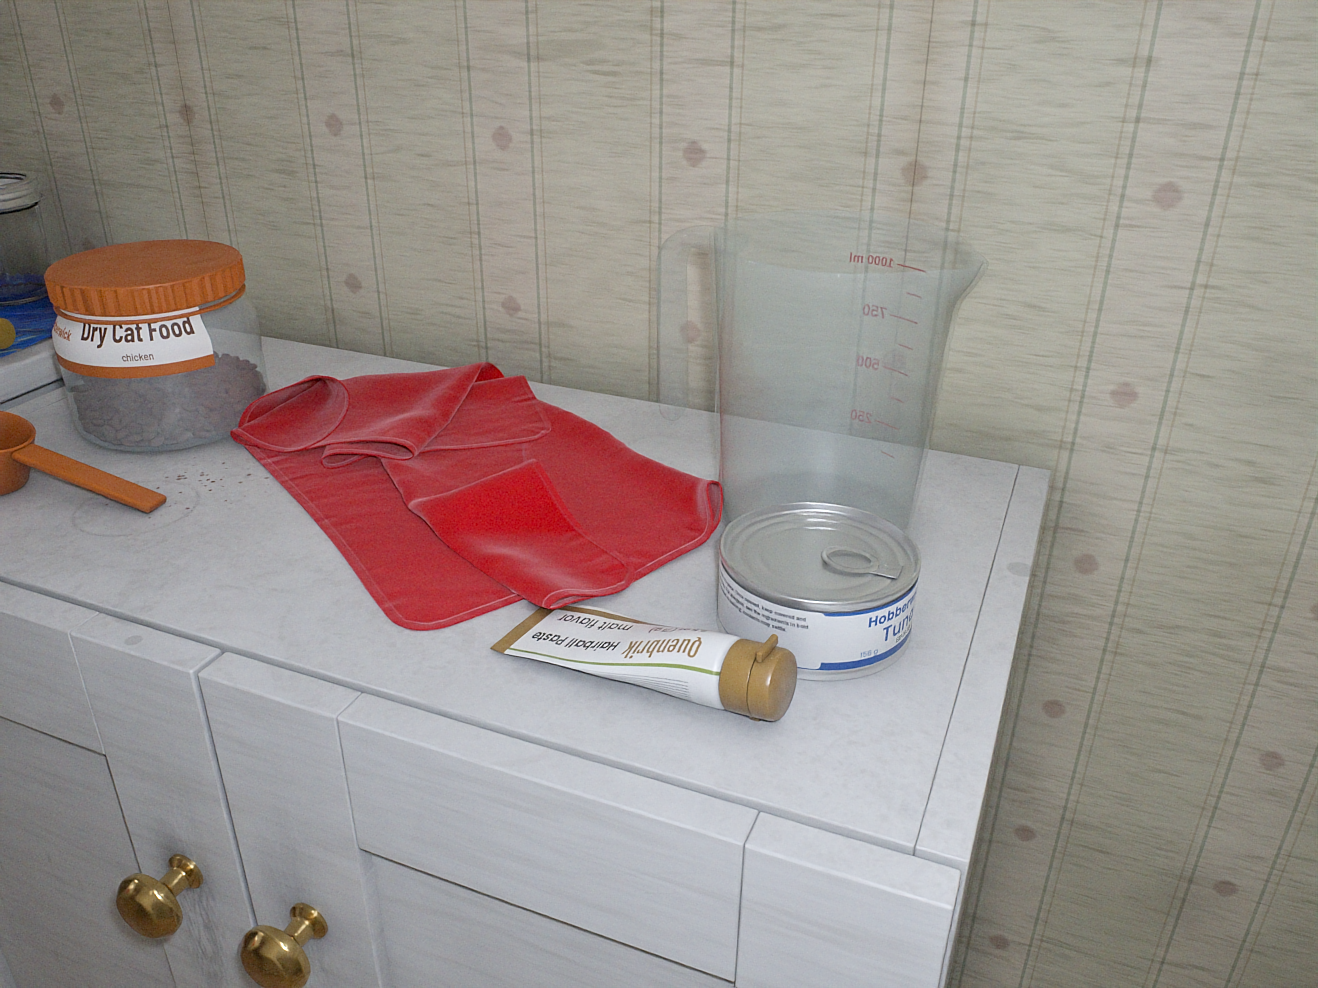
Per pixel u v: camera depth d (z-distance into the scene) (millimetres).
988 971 816
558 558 513
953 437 646
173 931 488
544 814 393
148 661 449
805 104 597
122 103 783
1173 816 697
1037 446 628
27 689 498
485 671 440
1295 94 506
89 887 576
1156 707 669
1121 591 646
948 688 433
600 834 385
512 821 401
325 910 478
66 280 587
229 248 649
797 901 361
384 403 662
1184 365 578
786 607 426
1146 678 663
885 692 431
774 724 412
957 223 592
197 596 487
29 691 498
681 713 418
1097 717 688
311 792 443
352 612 477
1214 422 584
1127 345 585
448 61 669
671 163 641
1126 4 517
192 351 602
